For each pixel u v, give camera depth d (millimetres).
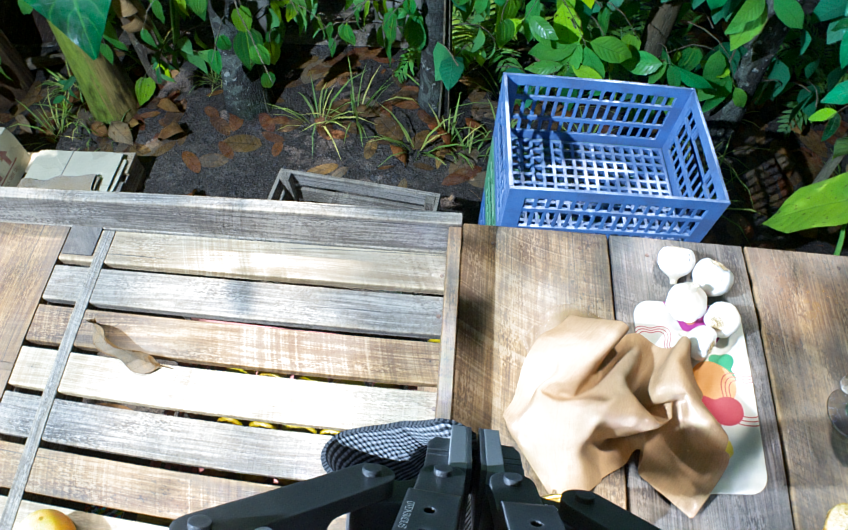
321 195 1662
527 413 627
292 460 663
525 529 108
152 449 664
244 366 724
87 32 1424
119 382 707
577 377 631
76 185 1658
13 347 727
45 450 658
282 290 778
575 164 1359
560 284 755
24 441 730
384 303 769
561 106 1987
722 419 655
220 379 712
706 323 702
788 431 649
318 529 118
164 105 1987
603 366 683
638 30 2306
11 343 730
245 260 801
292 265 798
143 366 712
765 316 729
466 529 201
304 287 780
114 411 687
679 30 1973
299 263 799
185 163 1910
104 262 800
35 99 2099
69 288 776
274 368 721
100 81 1843
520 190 1066
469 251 780
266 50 1564
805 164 1939
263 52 1571
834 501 604
